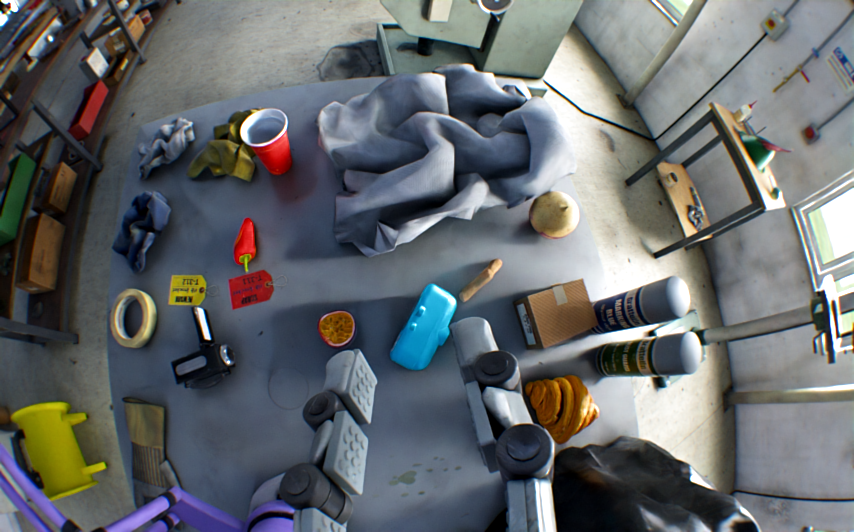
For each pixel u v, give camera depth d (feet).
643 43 5.470
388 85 1.825
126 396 1.169
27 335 2.377
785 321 2.410
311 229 1.631
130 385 1.196
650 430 3.962
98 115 3.830
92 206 3.731
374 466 1.312
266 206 1.634
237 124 1.612
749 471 3.373
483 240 1.754
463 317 1.602
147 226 1.393
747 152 2.795
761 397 3.346
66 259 3.003
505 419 0.211
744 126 3.151
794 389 2.586
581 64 6.676
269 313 1.465
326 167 1.759
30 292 2.532
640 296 1.273
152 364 1.264
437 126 1.647
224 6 5.812
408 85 1.744
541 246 1.800
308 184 1.710
